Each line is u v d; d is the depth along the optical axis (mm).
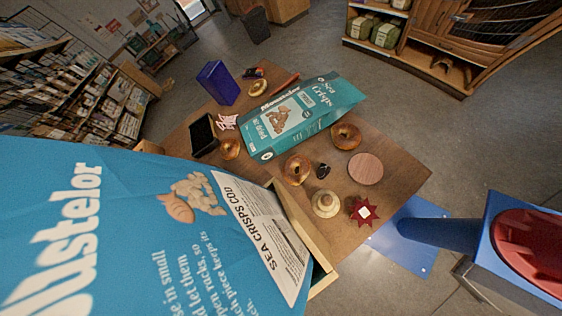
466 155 831
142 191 81
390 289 705
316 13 2227
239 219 127
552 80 822
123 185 75
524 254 231
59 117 1145
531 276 224
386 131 1088
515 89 864
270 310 76
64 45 1346
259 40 2237
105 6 2865
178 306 51
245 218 133
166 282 55
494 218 274
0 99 1056
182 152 638
